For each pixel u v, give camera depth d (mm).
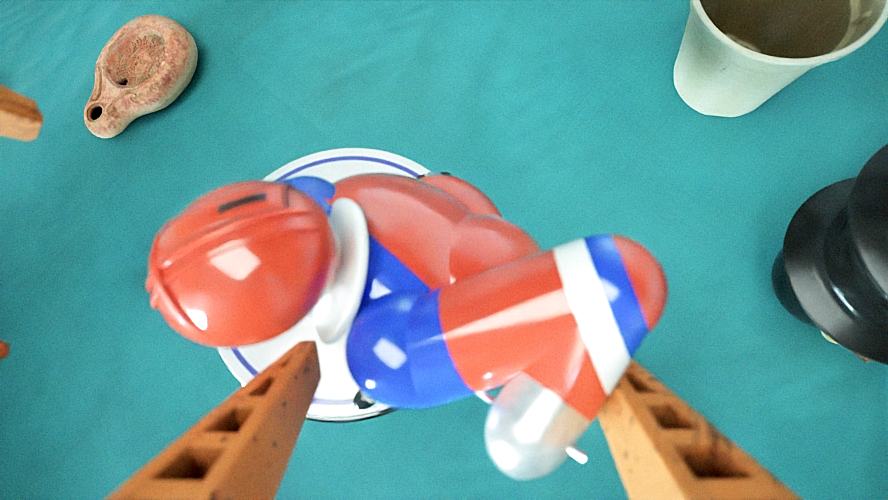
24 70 419
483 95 332
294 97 360
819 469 251
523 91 327
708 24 225
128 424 329
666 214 293
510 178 316
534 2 340
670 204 294
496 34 340
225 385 322
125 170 375
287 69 366
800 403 259
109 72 363
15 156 400
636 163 303
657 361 277
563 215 305
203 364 328
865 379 256
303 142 350
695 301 280
